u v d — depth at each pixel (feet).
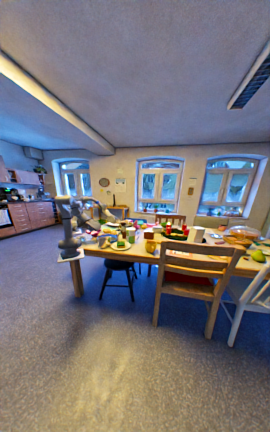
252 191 8.855
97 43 2.807
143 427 1.687
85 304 3.498
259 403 1.912
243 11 2.253
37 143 8.938
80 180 11.380
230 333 2.599
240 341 2.721
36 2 2.222
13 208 7.958
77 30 2.591
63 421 1.713
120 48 2.890
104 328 2.897
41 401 1.869
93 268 5.152
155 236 3.883
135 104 4.701
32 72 3.548
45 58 3.160
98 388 2.009
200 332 2.875
